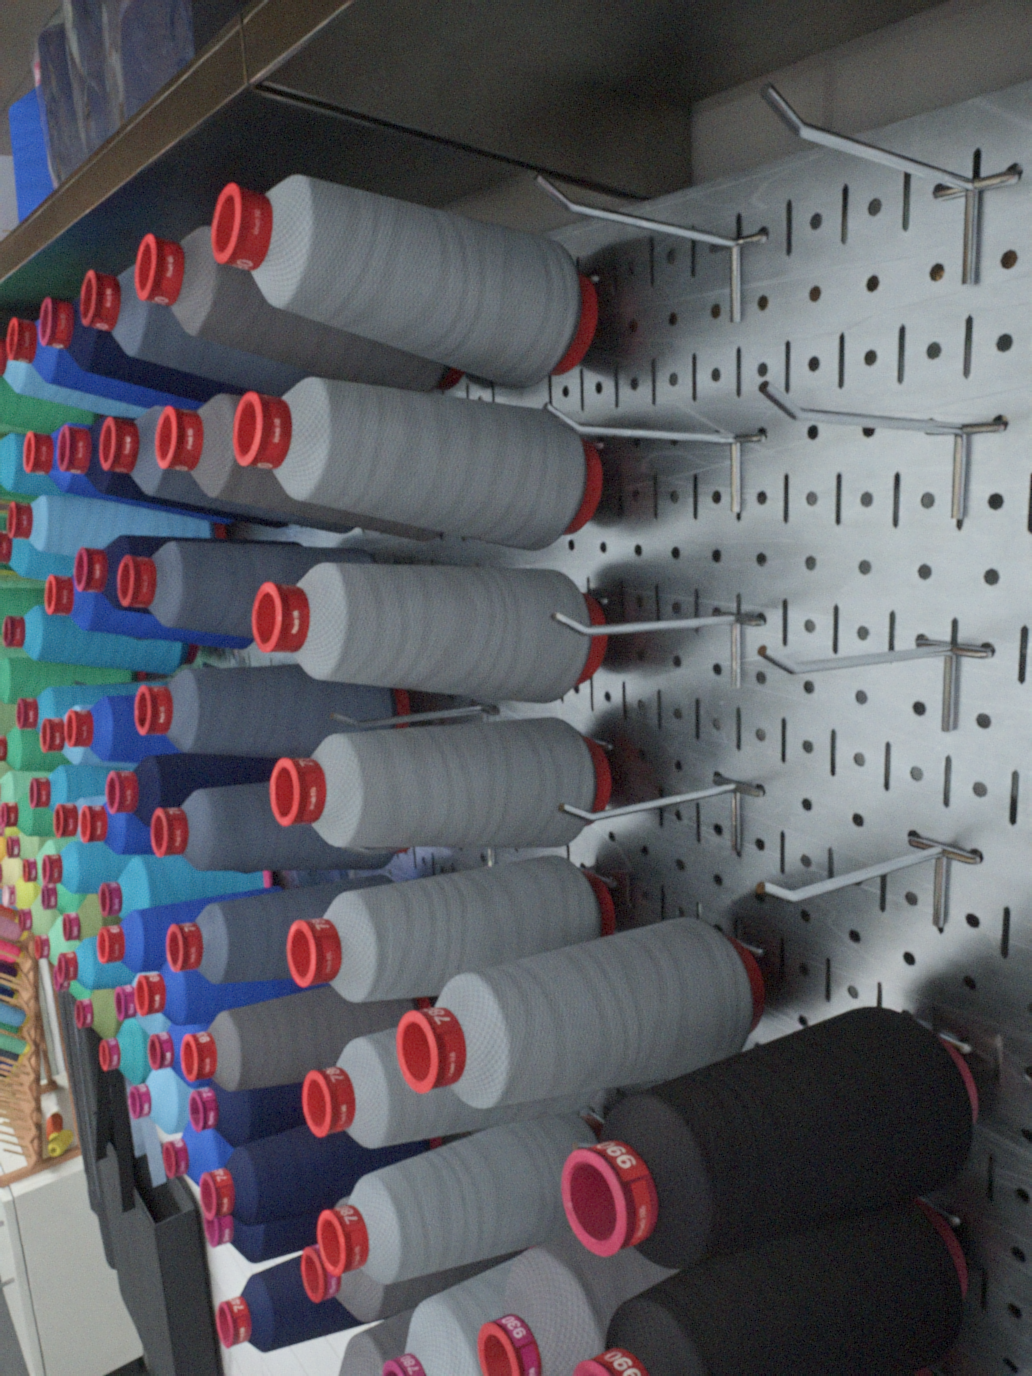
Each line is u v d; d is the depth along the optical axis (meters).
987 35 0.347
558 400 0.527
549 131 0.411
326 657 0.435
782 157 0.419
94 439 0.657
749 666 0.453
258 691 0.629
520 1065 0.385
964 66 0.355
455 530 0.471
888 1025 0.379
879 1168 0.340
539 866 0.536
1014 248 0.331
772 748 0.450
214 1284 1.554
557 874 0.533
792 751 0.441
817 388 0.400
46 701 0.952
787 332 0.407
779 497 0.424
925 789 0.392
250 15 0.337
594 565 0.526
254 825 0.638
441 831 0.474
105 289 0.553
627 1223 0.296
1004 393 0.342
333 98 0.359
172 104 0.402
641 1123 0.317
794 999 0.465
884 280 0.370
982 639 0.363
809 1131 0.328
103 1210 1.901
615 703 0.531
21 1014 1.925
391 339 0.442
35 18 1.204
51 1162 2.027
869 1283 0.366
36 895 1.446
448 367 0.553
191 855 0.631
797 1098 0.334
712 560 0.460
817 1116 0.332
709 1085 0.331
